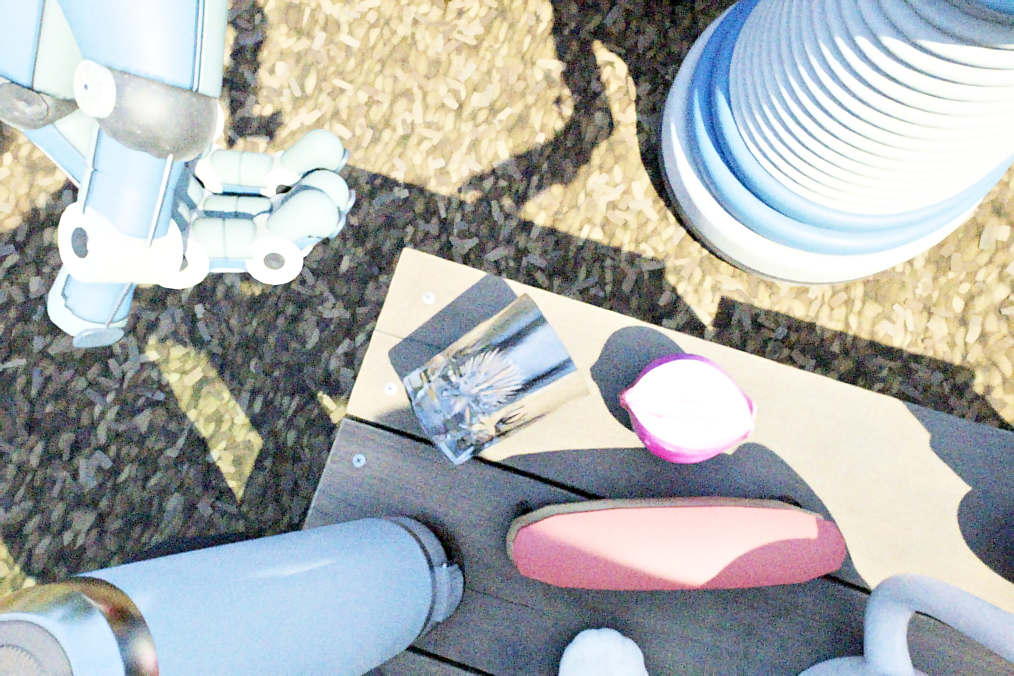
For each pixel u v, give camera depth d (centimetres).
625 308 132.4
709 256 133.7
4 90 23.4
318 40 141.4
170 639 22.0
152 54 21.4
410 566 36.3
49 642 20.6
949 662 42.9
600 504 40.4
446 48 140.7
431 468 45.0
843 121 94.8
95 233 23.6
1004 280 132.0
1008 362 129.8
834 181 104.2
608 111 138.3
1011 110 87.4
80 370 132.6
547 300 46.5
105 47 21.3
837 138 98.1
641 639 43.3
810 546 37.5
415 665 43.3
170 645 21.9
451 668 43.3
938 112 88.0
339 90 140.0
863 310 131.6
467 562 44.1
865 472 44.5
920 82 85.7
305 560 29.9
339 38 141.2
